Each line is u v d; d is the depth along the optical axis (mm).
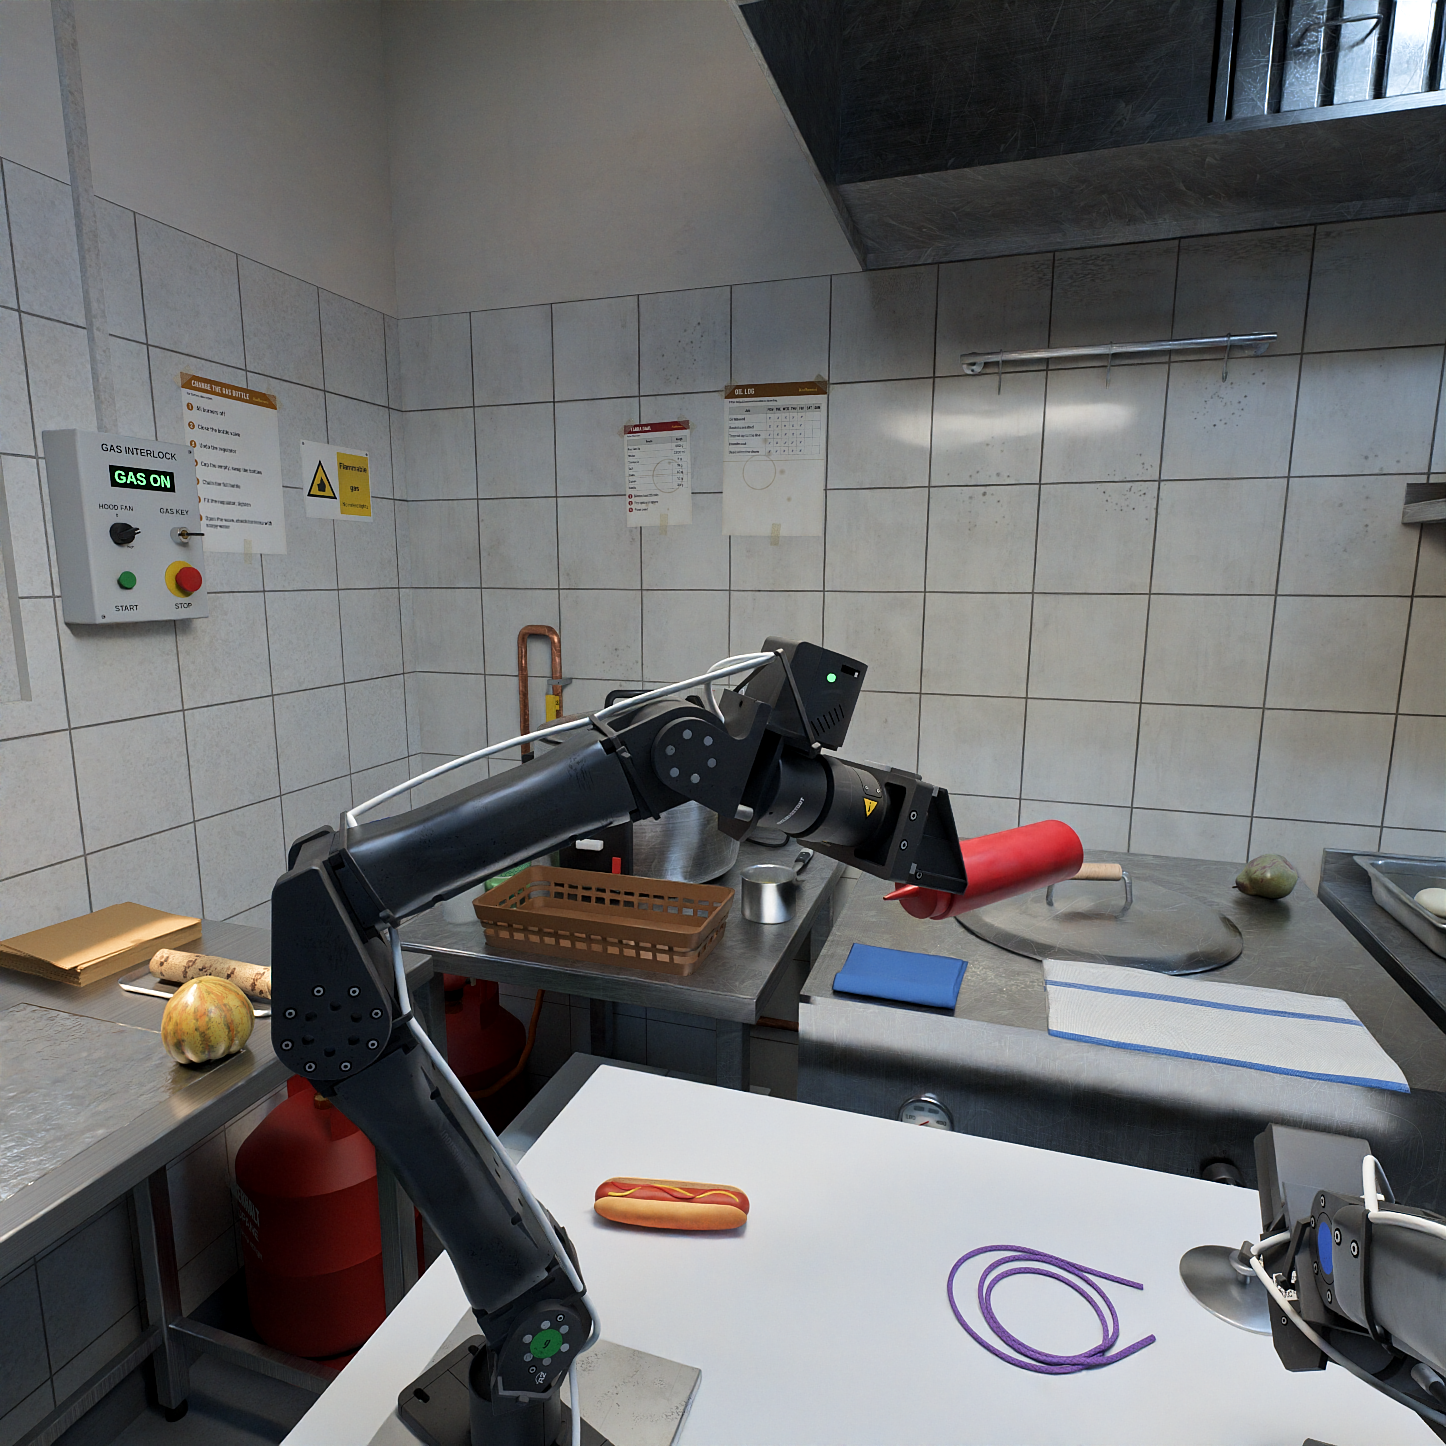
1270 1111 965
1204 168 1322
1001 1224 857
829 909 1836
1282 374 1514
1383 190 1397
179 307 1506
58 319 1320
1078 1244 831
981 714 1759
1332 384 1494
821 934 1850
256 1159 1562
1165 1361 708
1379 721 1549
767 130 1713
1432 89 1168
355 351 1906
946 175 1347
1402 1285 396
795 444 1789
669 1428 640
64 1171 816
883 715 1821
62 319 1325
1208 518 1582
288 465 1749
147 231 1444
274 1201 1514
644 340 1854
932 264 1658
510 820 526
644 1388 671
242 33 1595
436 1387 660
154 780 1511
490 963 1324
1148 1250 824
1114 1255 818
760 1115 1028
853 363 1730
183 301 1512
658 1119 1020
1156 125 1262
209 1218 1670
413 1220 1323
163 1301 1495
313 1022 493
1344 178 1355
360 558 1956
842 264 1709
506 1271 568
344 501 1896
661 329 1839
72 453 1292
